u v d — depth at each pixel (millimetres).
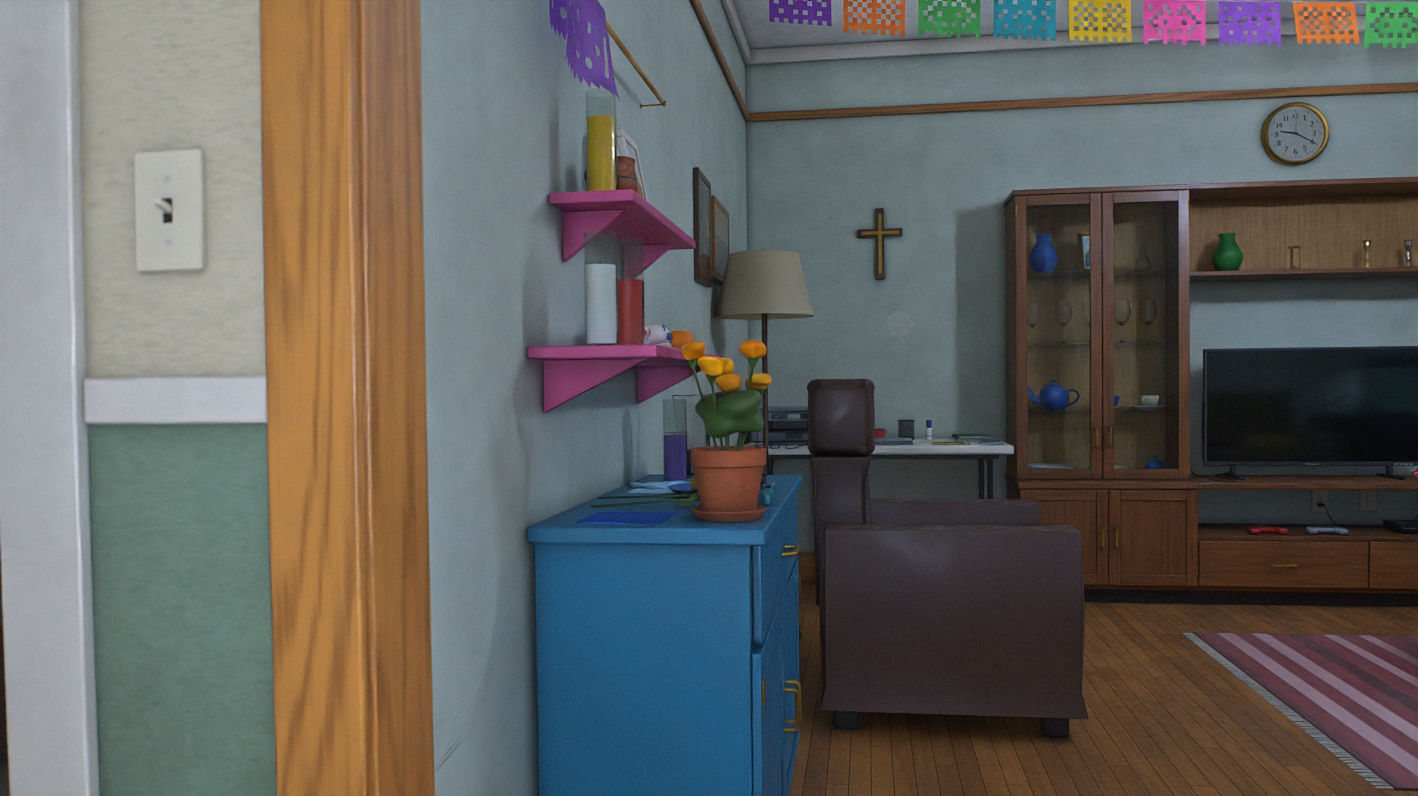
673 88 3280
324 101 922
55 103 965
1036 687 2907
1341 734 2890
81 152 978
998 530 2926
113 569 987
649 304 2890
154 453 976
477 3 1612
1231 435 4771
